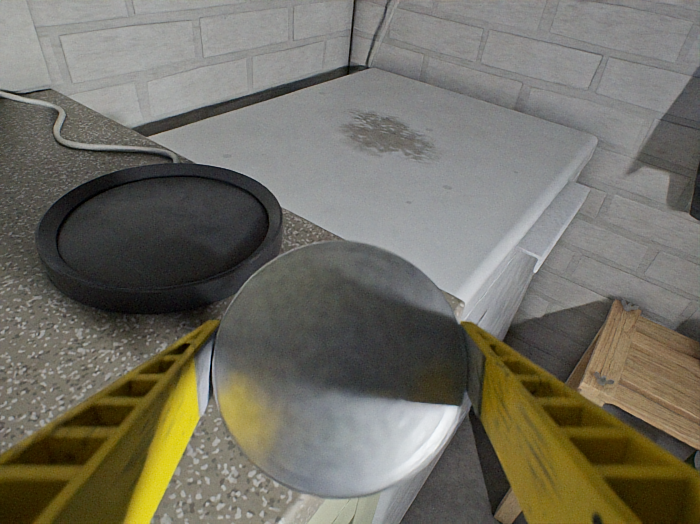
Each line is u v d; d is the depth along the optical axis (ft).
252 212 1.265
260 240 1.175
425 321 0.464
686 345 2.859
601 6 2.494
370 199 1.872
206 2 2.391
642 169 2.742
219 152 2.069
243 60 2.756
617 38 2.519
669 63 2.439
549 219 2.009
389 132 2.440
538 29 2.729
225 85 2.731
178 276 1.033
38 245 1.036
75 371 0.874
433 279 1.507
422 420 0.432
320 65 3.343
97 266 1.033
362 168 2.082
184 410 0.387
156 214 1.214
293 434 0.420
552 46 2.721
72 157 1.512
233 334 0.453
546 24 2.693
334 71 3.516
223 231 1.183
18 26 1.777
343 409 0.424
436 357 0.453
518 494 0.337
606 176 2.879
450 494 3.760
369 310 0.458
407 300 0.470
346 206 1.812
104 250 1.079
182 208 1.247
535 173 2.217
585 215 3.073
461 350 0.464
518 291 2.948
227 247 1.133
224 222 1.215
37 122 1.688
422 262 1.574
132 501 0.291
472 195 1.983
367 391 0.430
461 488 3.808
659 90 2.514
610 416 0.307
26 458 0.267
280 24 2.866
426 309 0.470
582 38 2.615
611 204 2.941
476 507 3.698
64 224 1.149
